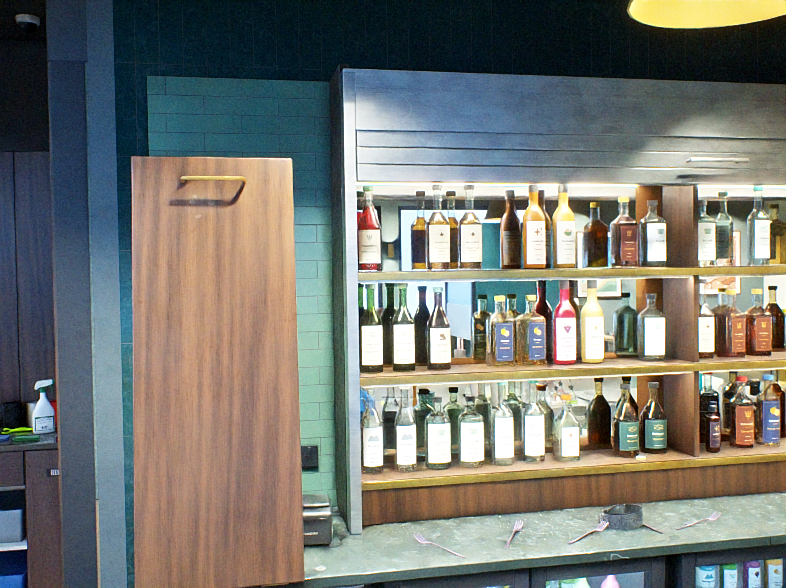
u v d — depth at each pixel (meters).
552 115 2.523
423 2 2.749
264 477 2.069
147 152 2.577
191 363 2.066
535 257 2.681
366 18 2.711
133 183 2.089
